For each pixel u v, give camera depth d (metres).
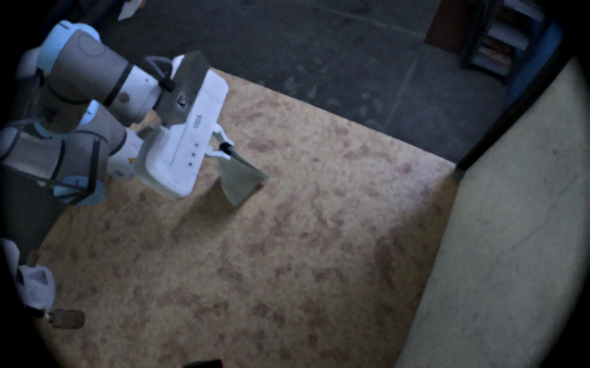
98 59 0.268
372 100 1.607
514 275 0.249
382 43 1.813
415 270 0.506
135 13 2.223
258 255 0.538
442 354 0.310
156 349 0.473
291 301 0.498
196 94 0.296
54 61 0.241
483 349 0.238
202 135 0.377
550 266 0.201
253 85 0.730
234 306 0.500
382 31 1.867
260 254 0.539
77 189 0.414
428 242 0.526
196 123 0.372
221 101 0.410
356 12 1.977
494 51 1.613
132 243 0.564
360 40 1.837
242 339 0.475
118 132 0.556
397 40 1.819
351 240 0.539
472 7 1.955
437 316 0.381
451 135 1.472
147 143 0.328
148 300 0.512
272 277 0.519
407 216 0.551
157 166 0.319
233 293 0.511
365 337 0.464
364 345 0.459
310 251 0.535
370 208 0.564
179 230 0.571
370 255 0.524
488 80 1.628
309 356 0.457
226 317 0.493
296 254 0.534
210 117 0.391
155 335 0.484
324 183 0.595
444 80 1.643
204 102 0.386
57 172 0.401
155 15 2.170
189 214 0.585
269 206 0.580
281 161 0.625
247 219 0.571
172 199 0.602
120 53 1.987
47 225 1.400
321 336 0.470
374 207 0.564
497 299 0.258
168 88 0.272
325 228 0.552
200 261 0.540
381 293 0.494
